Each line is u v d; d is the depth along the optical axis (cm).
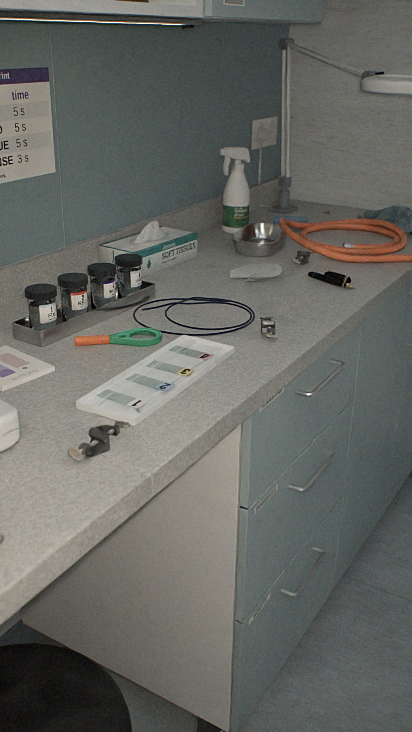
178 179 189.7
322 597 179.3
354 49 214.8
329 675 175.0
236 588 133.1
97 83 155.3
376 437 188.7
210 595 137.1
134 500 88.1
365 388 169.6
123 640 156.5
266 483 129.6
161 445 96.3
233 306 145.7
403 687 172.1
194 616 141.6
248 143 216.9
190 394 110.0
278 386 118.8
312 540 161.2
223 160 206.9
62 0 101.8
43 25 138.9
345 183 230.4
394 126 216.5
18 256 147.1
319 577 172.9
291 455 137.3
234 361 121.3
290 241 192.0
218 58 192.8
